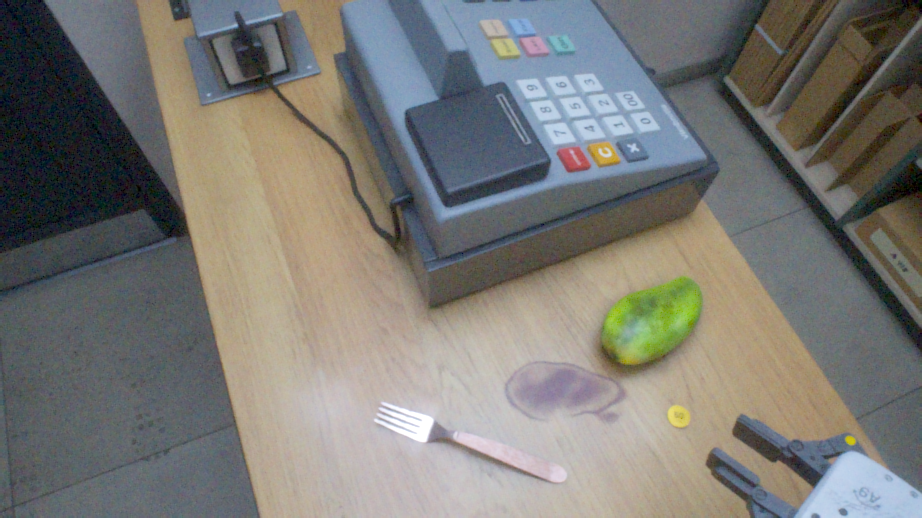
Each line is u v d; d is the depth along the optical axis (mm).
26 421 1533
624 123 662
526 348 690
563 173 605
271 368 670
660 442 645
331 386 663
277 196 776
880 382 1648
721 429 653
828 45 1705
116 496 1457
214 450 1515
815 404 669
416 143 591
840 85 1648
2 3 1068
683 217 779
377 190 785
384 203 776
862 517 423
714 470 479
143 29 910
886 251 1664
